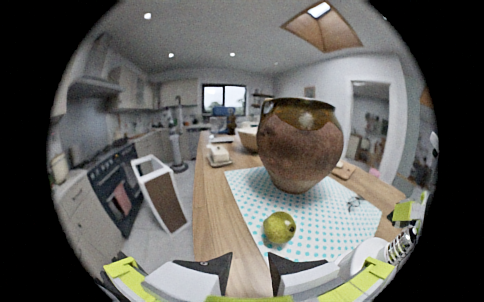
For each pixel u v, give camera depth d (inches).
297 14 20.80
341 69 46.24
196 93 97.85
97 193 14.14
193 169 92.99
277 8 20.26
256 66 100.73
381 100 63.07
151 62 57.43
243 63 94.24
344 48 30.88
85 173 10.00
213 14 25.61
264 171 19.65
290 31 36.31
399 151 19.19
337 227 7.31
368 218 6.40
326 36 36.86
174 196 35.29
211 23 32.86
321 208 10.42
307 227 8.38
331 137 8.09
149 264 17.40
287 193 13.78
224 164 21.25
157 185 29.05
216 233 8.40
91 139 21.24
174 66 80.93
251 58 82.15
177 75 93.53
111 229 15.11
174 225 35.23
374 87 52.35
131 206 32.33
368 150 100.27
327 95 66.00
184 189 66.19
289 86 104.95
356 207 8.83
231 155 27.14
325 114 8.53
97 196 13.92
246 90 130.17
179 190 64.52
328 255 4.91
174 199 35.33
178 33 34.77
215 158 20.96
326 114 8.54
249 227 9.10
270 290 3.45
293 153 9.33
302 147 8.78
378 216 5.68
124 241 19.99
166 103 90.63
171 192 34.06
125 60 33.26
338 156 8.80
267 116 11.71
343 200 10.76
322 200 11.67
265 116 12.16
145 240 26.57
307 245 6.52
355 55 29.97
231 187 15.14
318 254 5.36
